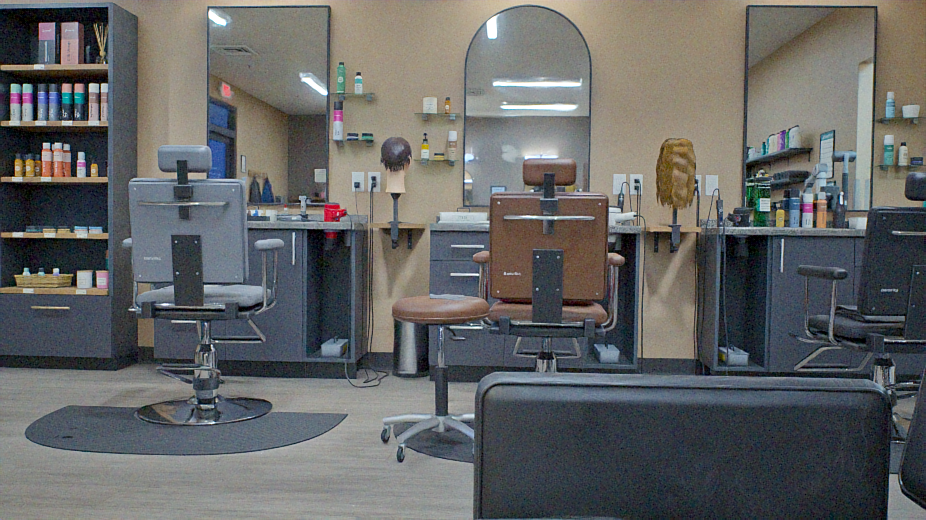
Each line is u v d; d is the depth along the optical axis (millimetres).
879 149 4409
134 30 4577
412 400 3784
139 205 3152
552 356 3375
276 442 2980
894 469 2714
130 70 4540
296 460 2772
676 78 4457
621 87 4477
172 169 3133
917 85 4383
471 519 2226
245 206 3207
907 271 3026
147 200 3149
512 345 4168
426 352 4406
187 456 2796
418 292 4588
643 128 4479
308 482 2532
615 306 3263
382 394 3912
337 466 2709
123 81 4460
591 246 3081
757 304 4251
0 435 3023
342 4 4547
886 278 3030
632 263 4250
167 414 3325
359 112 4567
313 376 4311
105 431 3093
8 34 4442
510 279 3142
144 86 4632
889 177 4412
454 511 2288
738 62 4434
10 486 2432
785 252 4068
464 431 2820
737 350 4287
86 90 4641
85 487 2440
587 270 3101
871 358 4065
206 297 3290
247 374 4332
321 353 4302
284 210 4614
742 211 4111
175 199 3154
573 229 3076
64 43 4424
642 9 4453
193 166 3128
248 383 4139
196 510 2261
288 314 4229
